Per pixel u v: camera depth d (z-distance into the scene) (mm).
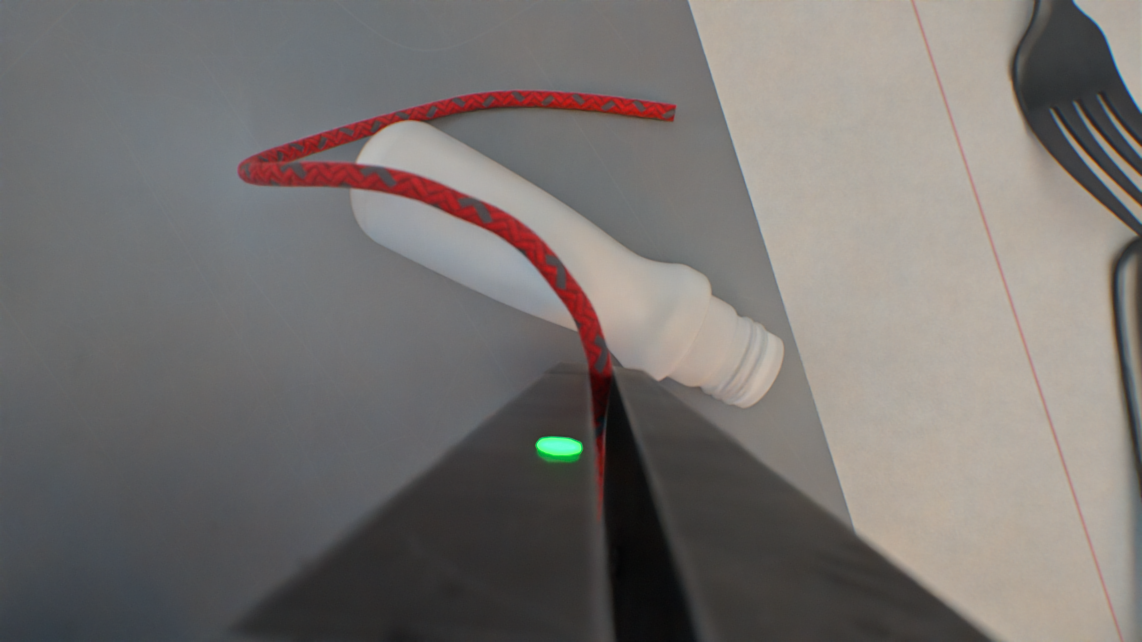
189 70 188
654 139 173
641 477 60
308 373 184
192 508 188
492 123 178
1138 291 157
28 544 194
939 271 165
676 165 173
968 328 164
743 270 171
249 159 132
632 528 63
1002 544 163
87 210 192
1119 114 156
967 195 164
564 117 176
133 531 190
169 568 189
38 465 193
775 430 170
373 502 182
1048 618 162
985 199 164
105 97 191
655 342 141
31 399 194
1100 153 153
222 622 187
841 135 168
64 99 192
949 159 165
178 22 188
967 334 164
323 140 162
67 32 192
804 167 169
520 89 177
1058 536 162
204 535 187
